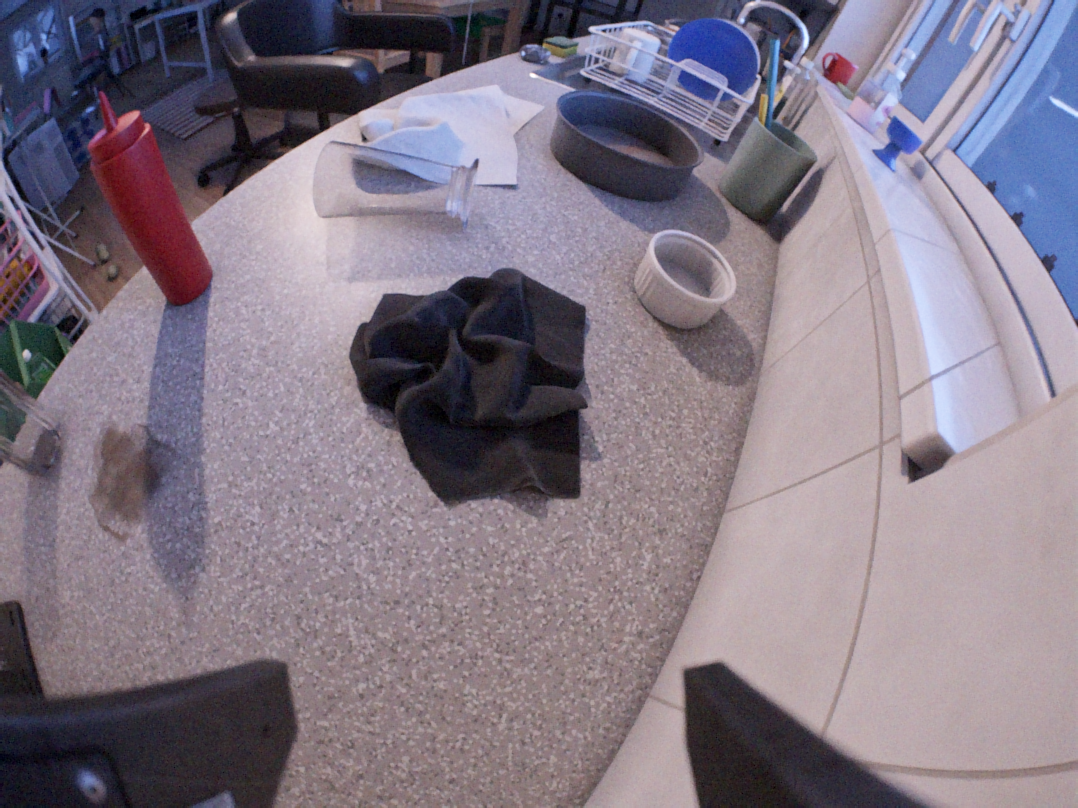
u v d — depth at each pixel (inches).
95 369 8.77
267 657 7.23
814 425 9.08
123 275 46.56
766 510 9.27
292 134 35.02
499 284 11.74
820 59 31.21
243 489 8.91
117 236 49.51
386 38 38.17
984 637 2.20
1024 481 2.61
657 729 7.29
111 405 8.54
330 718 6.95
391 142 13.92
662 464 11.76
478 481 10.42
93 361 8.84
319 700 7.10
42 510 6.14
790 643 5.72
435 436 10.33
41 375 21.66
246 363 10.41
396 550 9.26
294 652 7.50
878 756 2.51
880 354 7.43
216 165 57.15
